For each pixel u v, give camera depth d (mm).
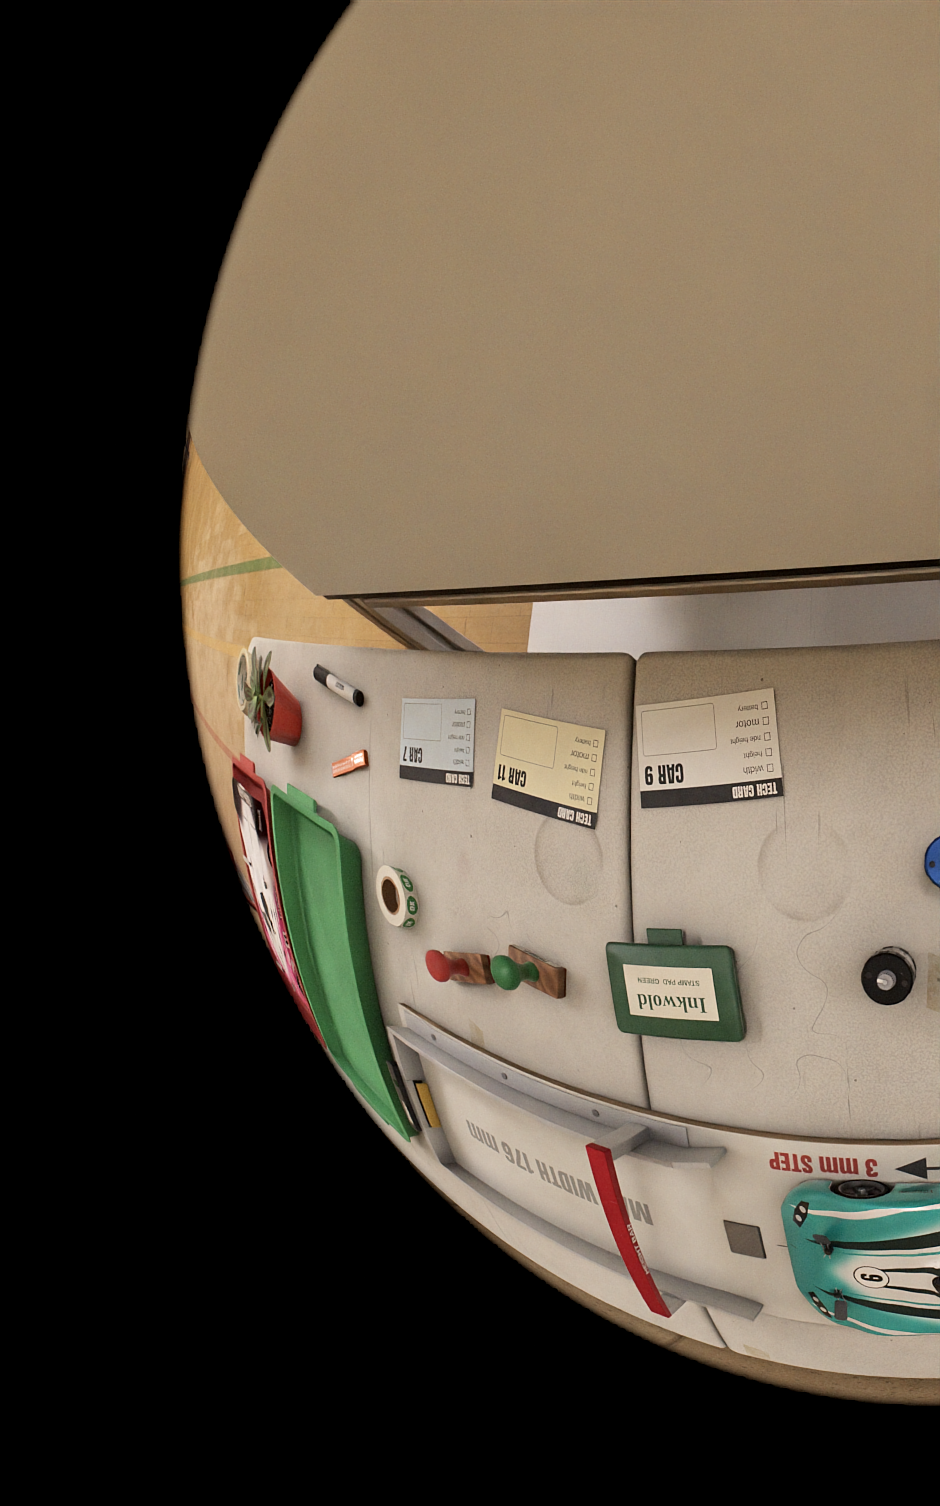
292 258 170
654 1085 407
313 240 172
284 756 482
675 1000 423
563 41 159
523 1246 250
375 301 227
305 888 409
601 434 357
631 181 221
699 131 208
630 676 551
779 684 545
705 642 1085
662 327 294
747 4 167
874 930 470
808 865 490
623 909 471
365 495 368
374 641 1321
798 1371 270
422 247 213
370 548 437
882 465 411
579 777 510
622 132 201
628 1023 412
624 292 271
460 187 196
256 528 367
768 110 206
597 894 473
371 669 541
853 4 174
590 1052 413
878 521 469
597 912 466
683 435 368
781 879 485
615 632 1092
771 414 360
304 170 132
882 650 556
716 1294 282
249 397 227
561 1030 418
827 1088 417
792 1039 434
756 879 485
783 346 315
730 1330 267
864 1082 420
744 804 508
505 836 486
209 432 215
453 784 499
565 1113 361
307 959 346
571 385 317
